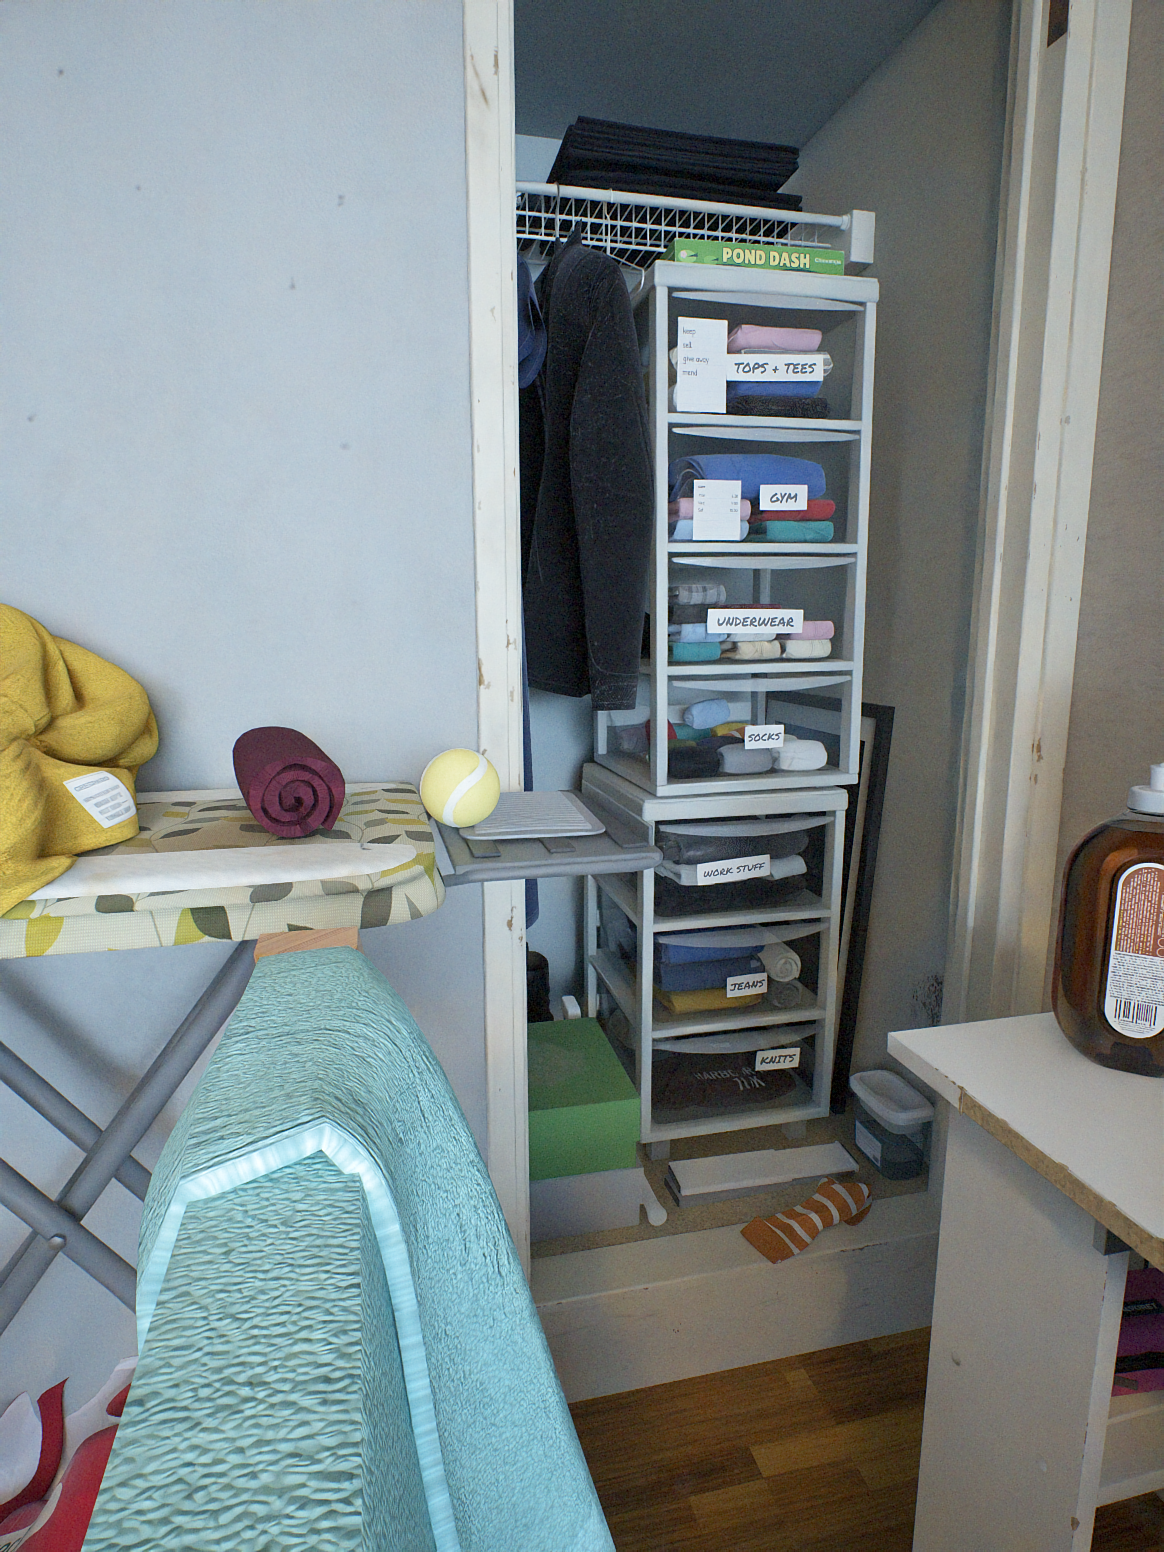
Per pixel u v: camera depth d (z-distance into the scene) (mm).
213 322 896
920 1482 811
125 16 834
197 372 900
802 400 1337
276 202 890
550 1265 1261
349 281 919
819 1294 1307
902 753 1517
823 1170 1445
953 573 1365
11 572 891
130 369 885
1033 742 1202
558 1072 1382
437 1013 1078
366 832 705
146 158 858
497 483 970
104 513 902
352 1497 112
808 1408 1228
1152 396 1054
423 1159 248
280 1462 116
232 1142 181
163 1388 128
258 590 949
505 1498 293
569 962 2016
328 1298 146
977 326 1286
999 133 1223
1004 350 1158
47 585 901
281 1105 192
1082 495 1146
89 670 788
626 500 1238
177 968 996
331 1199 171
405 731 1012
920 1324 1364
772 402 1325
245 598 947
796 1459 1151
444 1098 270
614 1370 1244
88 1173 741
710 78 1522
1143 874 670
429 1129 254
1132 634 1099
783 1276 1286
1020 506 1160
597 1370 1237
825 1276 1304
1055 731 1198
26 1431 1041
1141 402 1070
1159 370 1043
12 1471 1036
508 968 1069
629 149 1455
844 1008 1625
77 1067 989
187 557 927
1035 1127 616
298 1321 140
